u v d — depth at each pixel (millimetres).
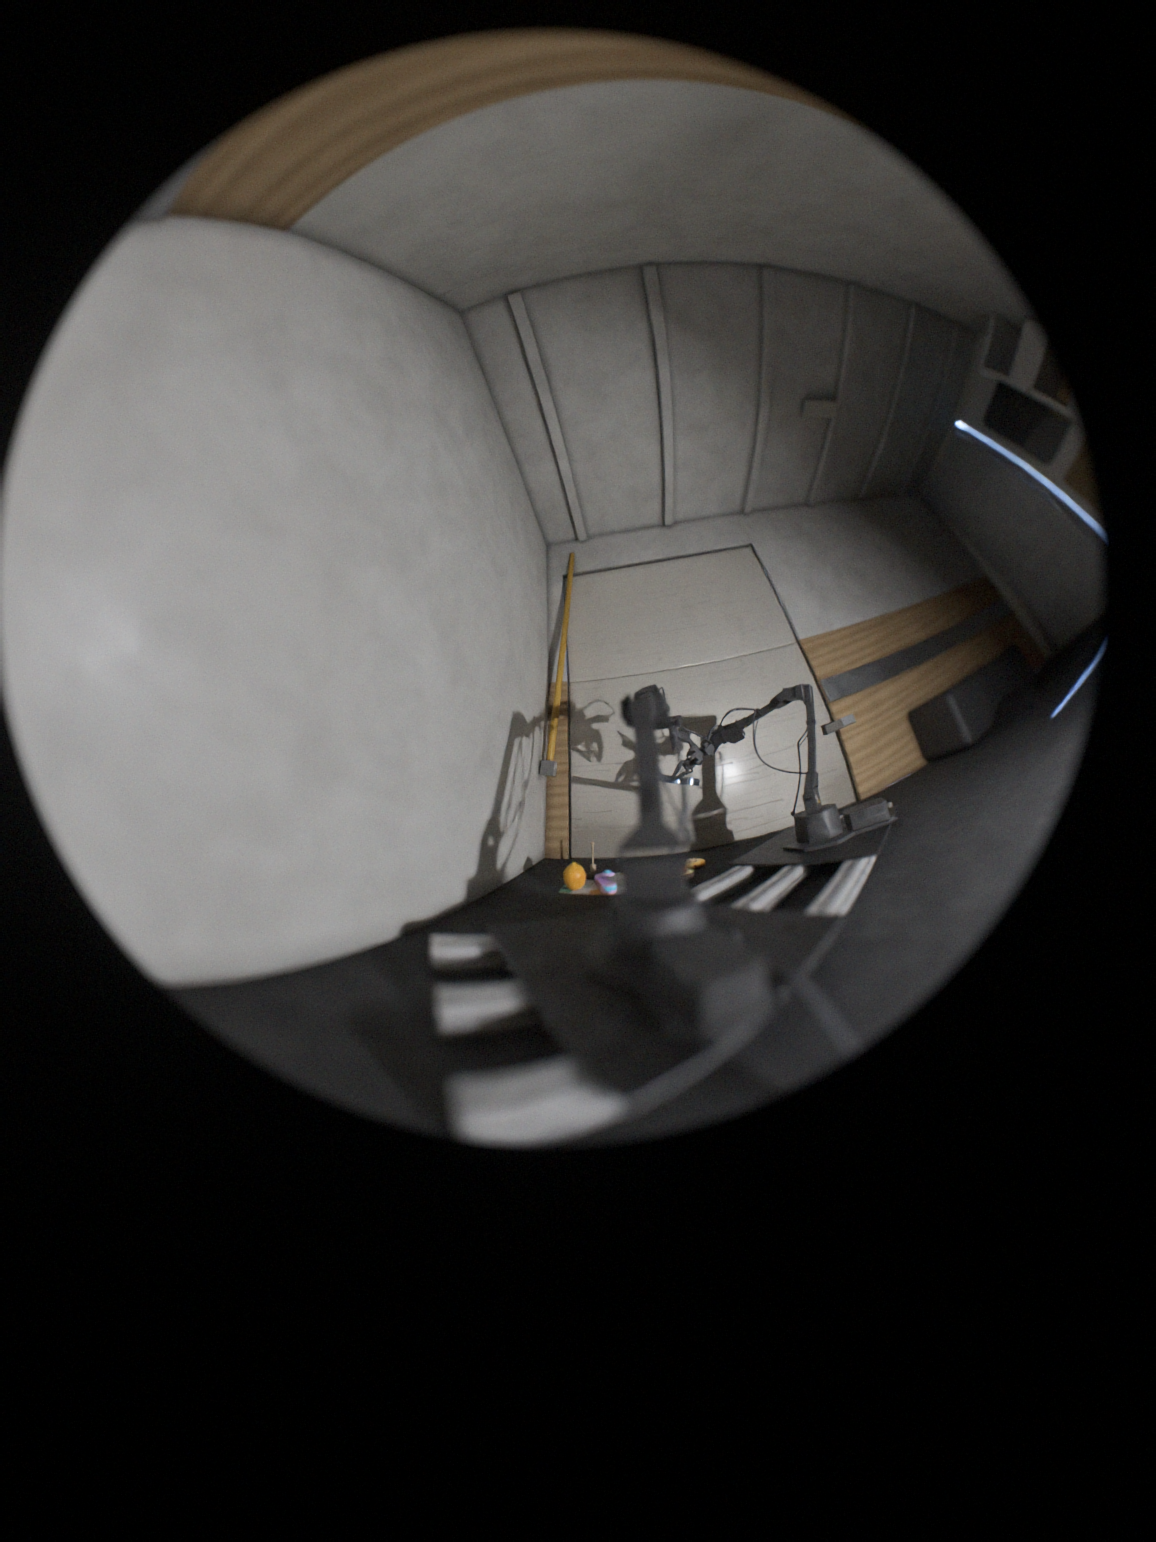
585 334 961
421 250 362
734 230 358
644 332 929
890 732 623
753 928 155
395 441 491
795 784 734
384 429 456
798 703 941
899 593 951
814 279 508
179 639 122
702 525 1687
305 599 280
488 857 510
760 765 849
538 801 920
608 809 939
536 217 345
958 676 517
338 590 337
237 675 176
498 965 178
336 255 237
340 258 249
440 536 639
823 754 752
